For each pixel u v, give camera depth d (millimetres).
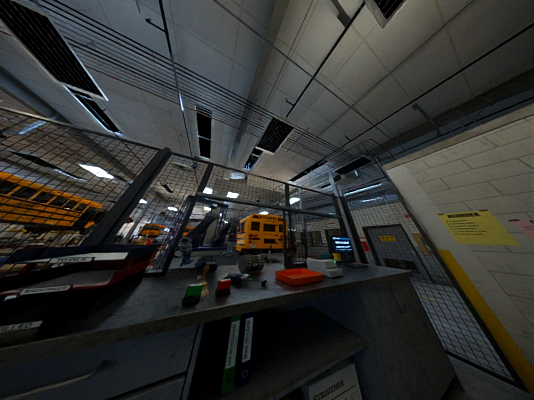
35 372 288
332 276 871
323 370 568
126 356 348
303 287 674
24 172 8531
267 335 757
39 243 5070
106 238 769
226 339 552
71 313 388
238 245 5929
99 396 307
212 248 1173
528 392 783
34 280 432
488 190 1099
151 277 771
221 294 542
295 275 901
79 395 298
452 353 1029
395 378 663
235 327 561
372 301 843
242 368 512
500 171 1074
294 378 523
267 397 457
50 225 6932
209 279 764
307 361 599
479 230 1084
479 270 1038
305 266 1223
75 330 323
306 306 1107
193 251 1048
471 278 1059
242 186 1441
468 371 970
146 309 426
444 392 758
